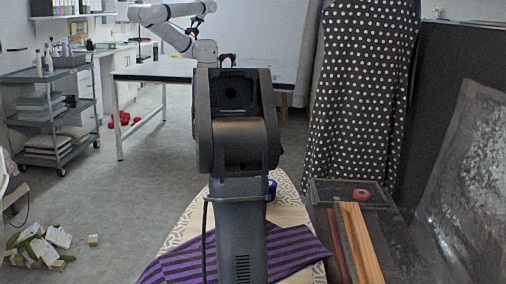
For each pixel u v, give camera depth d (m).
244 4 3.725
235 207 0.358
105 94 4.364
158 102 5.120
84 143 3.128
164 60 3.568
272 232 0.829
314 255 0.747
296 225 0.862
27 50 2.820
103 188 2.658
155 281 0.654
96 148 3.372
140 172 2.958
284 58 3.885
